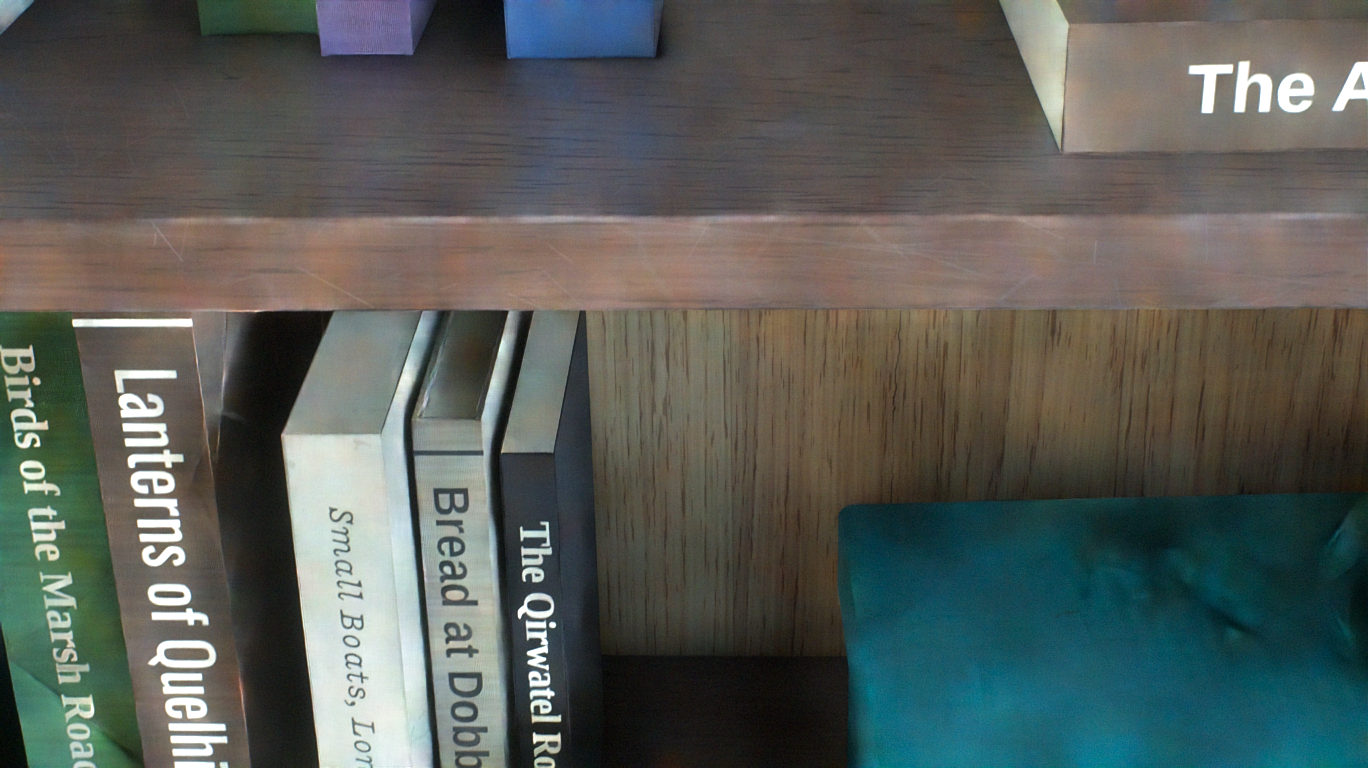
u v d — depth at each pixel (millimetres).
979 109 513
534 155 494
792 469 811
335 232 466
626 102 523
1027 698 630
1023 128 502
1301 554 696
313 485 596
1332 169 475
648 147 497
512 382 689
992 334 783
